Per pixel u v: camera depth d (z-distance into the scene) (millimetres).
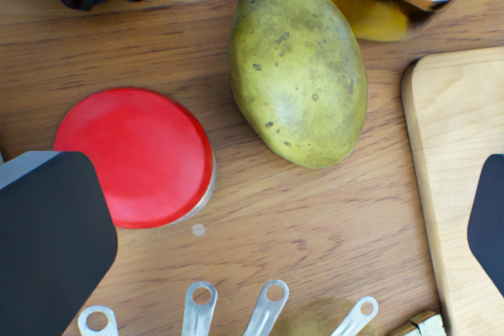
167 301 212
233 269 222
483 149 253
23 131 187
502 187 65
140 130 149
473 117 249
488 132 253
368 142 245
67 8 190
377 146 248
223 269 220
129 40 200
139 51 201
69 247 55
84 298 59
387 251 254
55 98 191
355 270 247
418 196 259
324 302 241
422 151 240
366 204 247
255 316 183
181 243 213
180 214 162
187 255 214
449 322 260
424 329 249
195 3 209
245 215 223
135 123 148
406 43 251
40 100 189
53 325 52
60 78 191
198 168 159
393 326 258
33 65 187
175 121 154
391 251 254
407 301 260
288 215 231
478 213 74
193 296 216
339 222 242
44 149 190
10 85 184
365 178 246
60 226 54
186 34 208
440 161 243
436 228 247
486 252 71
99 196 64
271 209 228
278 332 233
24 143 187
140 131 149
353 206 244
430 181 242
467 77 246
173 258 212
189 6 208
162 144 152
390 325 257
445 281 251
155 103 152
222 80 215
